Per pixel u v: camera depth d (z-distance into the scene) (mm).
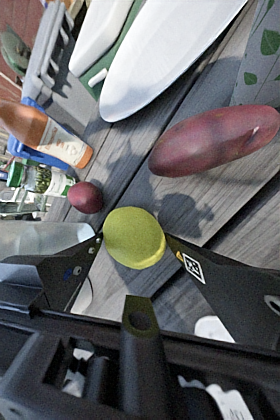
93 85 464
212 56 129
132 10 297
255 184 90
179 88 147
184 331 103
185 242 78
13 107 141
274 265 78
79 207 166
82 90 719
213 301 54
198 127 67
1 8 1263
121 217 100
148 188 152
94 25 326
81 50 367
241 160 98
